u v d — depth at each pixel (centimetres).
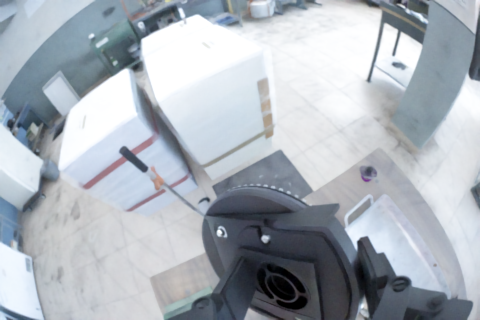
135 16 220.9
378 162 43.5
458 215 87.5
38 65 202.9
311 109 167.9
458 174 102.2
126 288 117.1
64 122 276.7
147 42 129.3
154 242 133.3
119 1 216.5
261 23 294.3
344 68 191.1
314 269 8.7
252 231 11.9
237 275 10.7
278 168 144.2
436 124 91.0
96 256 134.5
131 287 117.2
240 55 82.9
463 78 51.7
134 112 81.0
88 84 298.6
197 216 138.0
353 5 313.3
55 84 248.9
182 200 90.6
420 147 114.3
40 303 108.5
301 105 172.6
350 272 7.5
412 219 34.3
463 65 46.5
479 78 38.7
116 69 277.4
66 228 156.0
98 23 226.3
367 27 243.6
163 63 96.5
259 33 270.6
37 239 156.8
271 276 12.0
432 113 90.8
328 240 8.4
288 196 11.9
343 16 275.8
